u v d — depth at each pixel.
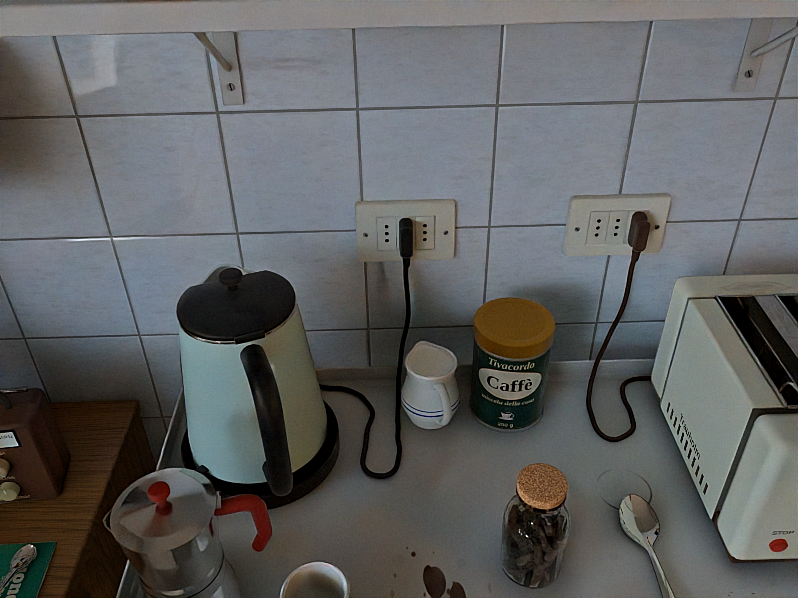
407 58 0.756
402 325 0.961
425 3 0.465
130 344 0.970
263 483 0.784
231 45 0.739
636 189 0.850
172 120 0.790
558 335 0.976
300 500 0.804
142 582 0.636
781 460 0.629
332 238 0.881
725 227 0.883
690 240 0.893
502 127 0.803
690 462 0.803
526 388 0.840
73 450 0.936
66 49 0.743
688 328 0.799
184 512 0.604
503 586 0.715
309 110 0.788
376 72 0.763
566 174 0.837
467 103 0.786
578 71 0.767
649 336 0.980
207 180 0.832
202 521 0.601
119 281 0.911
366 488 0.816
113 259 0.892
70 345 0.968
